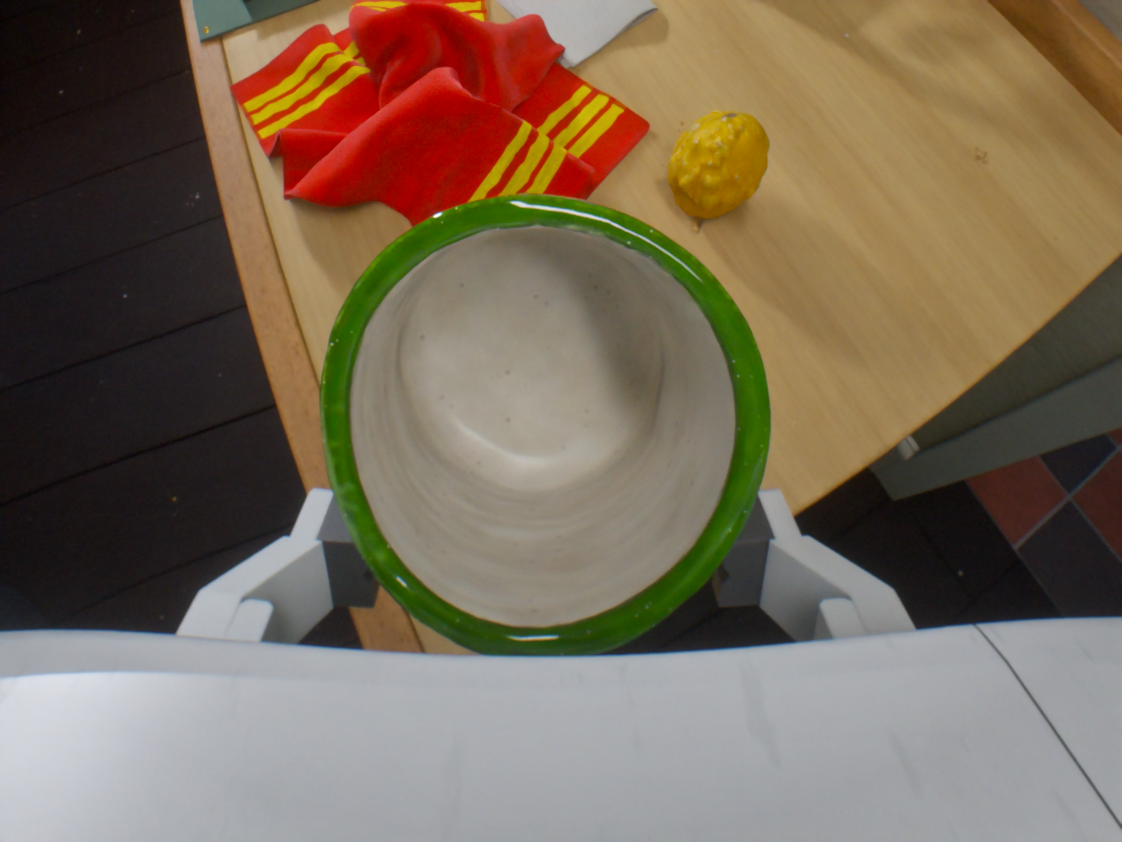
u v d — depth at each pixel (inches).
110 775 2.71
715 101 21.97
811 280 18.09
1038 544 39.04
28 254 52.62
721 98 22.04
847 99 21.98
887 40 23.56
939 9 24.51
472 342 7.85
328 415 4.52
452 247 5.54
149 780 2.69
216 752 2.76
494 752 2.78
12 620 34.20
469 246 8.07
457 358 7.79
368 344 5.09
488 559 5.12
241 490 42.13
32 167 58.30
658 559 4.60
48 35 68.87
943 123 21.31
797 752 2.77
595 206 5.02
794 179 20.14
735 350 4.70
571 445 7.54
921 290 17.74
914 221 19.12
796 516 41.59
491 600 4.48
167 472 42.41
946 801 2.64
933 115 21.52
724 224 19.25
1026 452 28.92
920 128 21.21
